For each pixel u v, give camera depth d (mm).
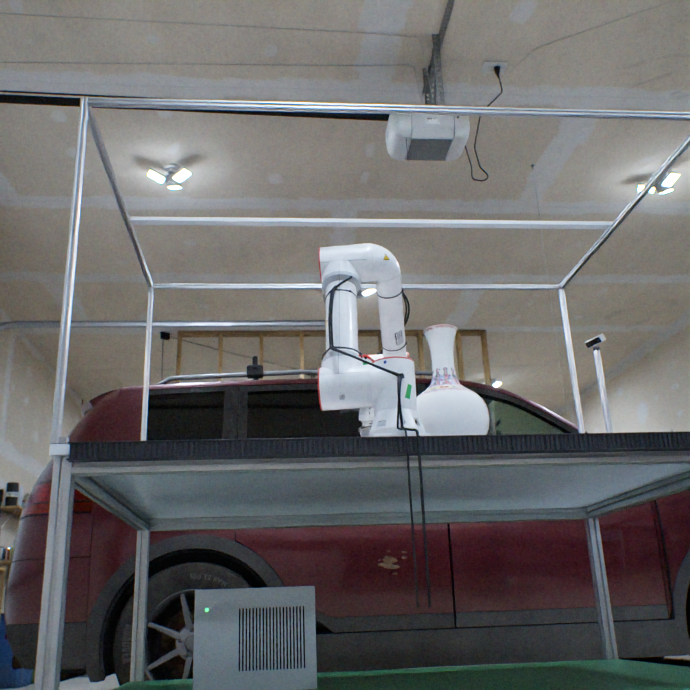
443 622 3488
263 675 2220
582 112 2311
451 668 2833
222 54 3927
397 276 2287
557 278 6746
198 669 2210
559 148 4842
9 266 6123
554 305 7344
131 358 8342
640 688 1894
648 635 3563
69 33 3748
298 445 1864
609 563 3630
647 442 1946
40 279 6372
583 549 3637
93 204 5273
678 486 2464
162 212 5410
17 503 6946
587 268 6571
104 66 3978
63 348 1923
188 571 3471
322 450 1868
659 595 3609
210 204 5331
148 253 5999
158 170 4908
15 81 4062
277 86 4178
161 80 4097
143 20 3686
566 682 2123
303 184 5131
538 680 2216
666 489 2539
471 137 4695
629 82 4257
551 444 1922
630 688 1904
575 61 4077
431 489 2564
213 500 2615
